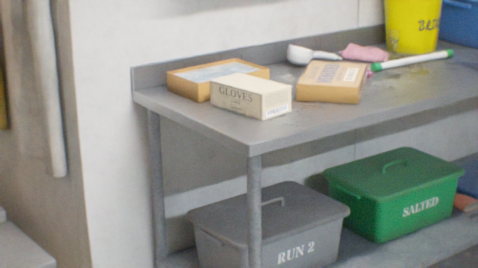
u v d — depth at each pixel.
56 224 2.956
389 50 3.105
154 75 2.654
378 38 3.198
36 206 3.116
